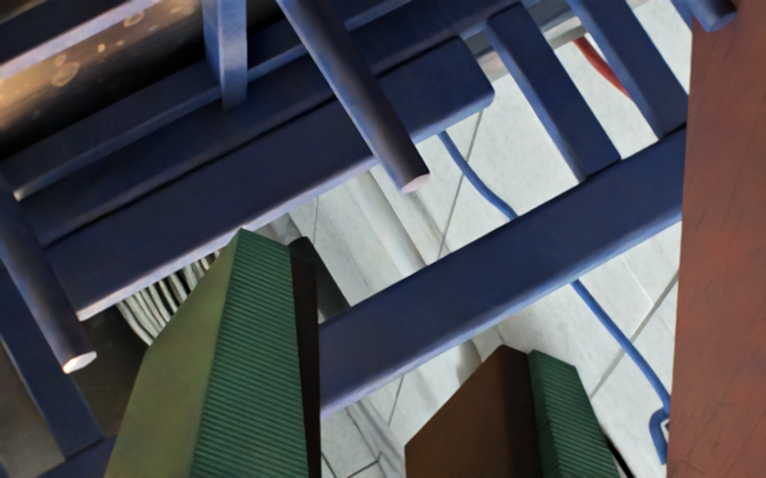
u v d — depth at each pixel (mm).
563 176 1265
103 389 2562
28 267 363
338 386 495
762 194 350
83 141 494
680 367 410
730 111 388
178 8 475
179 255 504
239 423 84
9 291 498
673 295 1180
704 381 382
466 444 101
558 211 513
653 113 526
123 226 505
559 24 615
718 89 404
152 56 493
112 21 429
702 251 401
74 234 504
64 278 500
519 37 530
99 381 2565
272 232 2447
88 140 494
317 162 514
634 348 1018
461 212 1548
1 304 496
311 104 519
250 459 83
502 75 623
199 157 512
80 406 490
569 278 511
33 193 505
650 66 530
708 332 384
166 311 2263
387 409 2310
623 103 1099
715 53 412
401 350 499
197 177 511
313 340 93
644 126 1087
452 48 527
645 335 1270
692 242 414
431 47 529
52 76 471
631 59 530
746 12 383
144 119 497
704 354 386
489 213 1473
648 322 1251
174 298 2323
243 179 511
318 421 90
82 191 506
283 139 516
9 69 422
